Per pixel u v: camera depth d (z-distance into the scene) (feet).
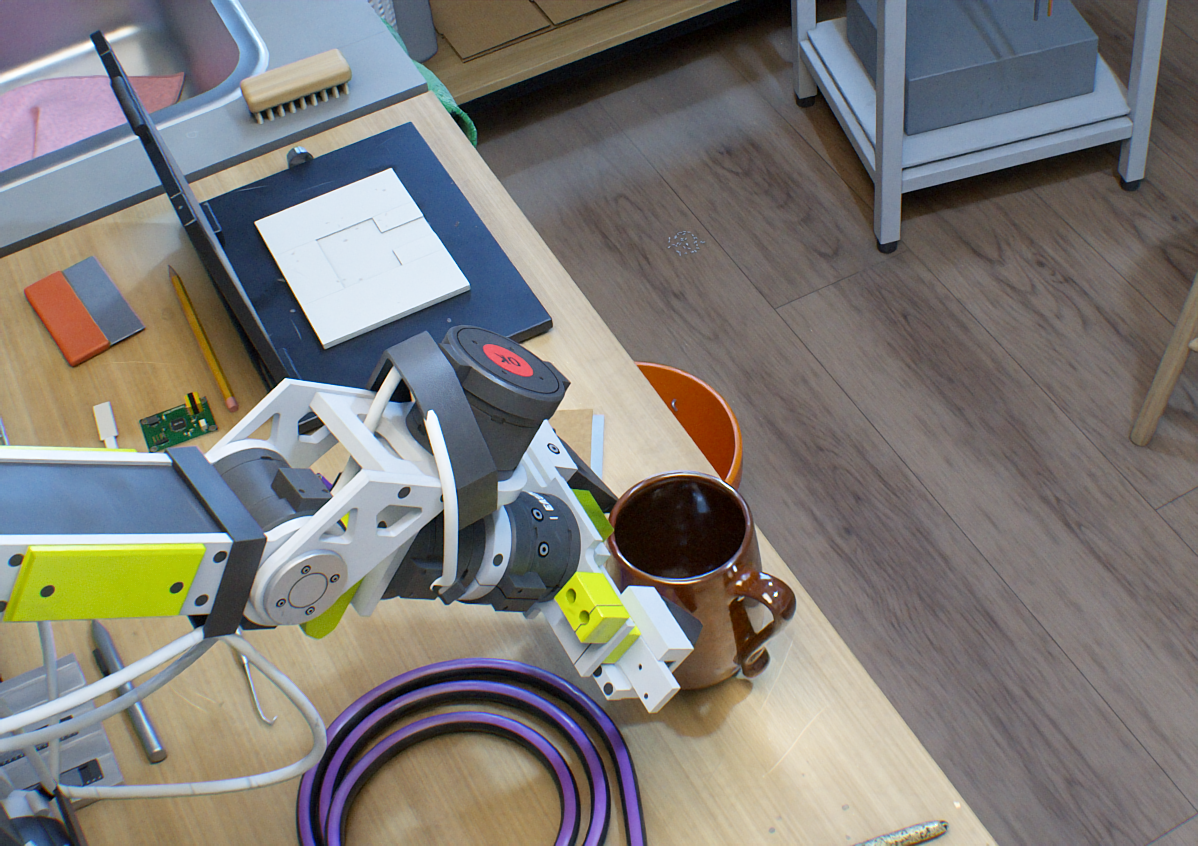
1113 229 8.661
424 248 4.442
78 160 4.891
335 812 3.331
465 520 2.771
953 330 8.263
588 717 3.502
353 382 4.164
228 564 2.523
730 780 3.409
